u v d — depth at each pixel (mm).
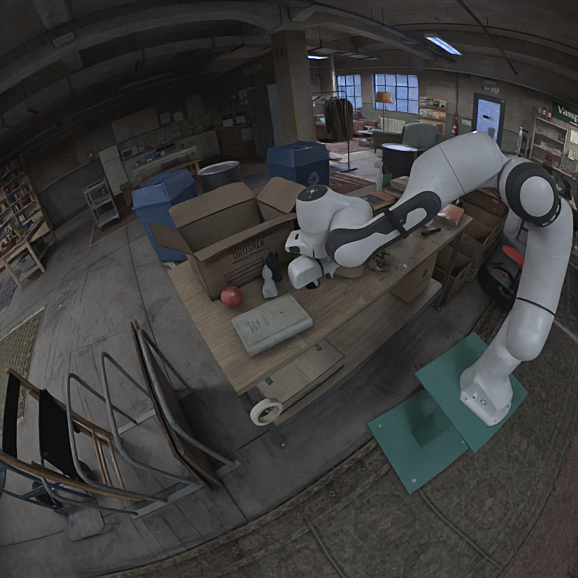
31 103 1492
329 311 771
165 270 2401
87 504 572
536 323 346
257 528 830
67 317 2073
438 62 3952
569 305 1403
